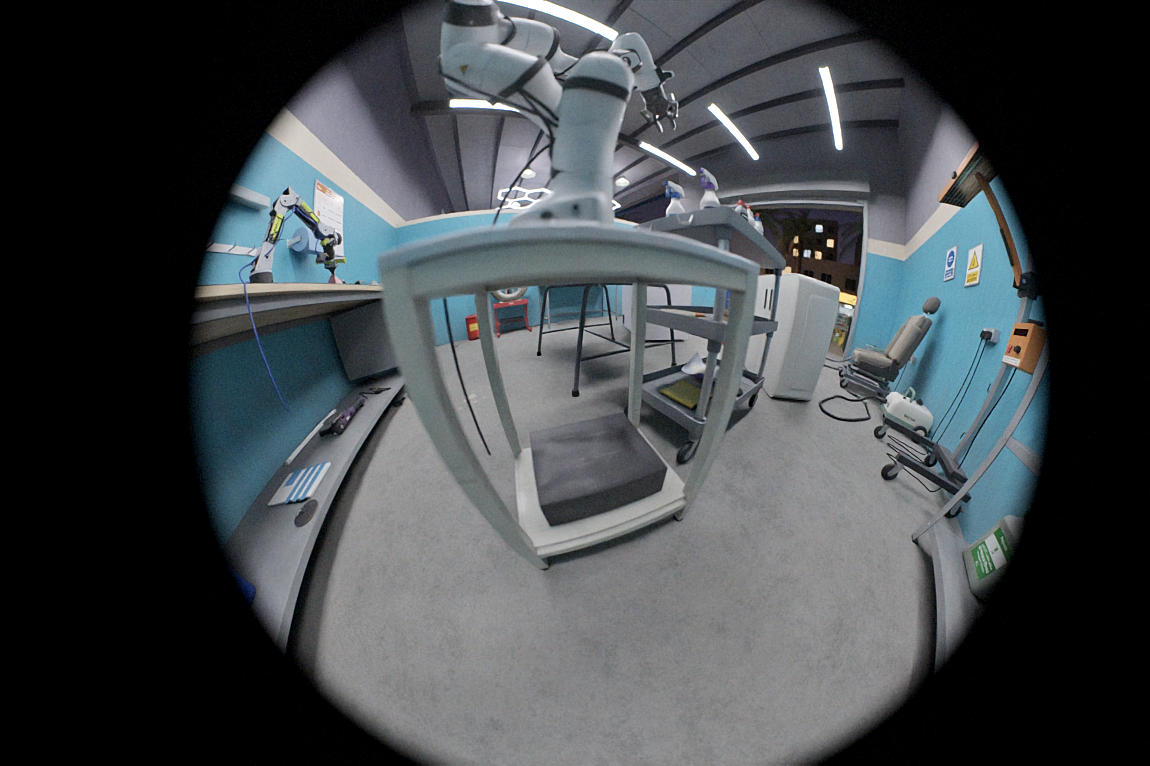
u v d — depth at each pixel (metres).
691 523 0.525
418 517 0.409
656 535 0.498
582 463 0.466
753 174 2.516
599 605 0.308
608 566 0.411
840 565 0.239
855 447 0.660
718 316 0.533
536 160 3.358
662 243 0.177
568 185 0.214
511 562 0.383
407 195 1.449
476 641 0.160
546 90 0.118
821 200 1.716
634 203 6.195
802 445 0.771
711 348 0.575
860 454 0.605
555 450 0.500
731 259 0.217
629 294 2.657
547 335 2.738
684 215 0.480
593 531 0.391
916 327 0.569
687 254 0.200
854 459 0.592
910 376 0.830
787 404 1.139
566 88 0.106
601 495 0.401
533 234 0.132
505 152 2.679
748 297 0.257
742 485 0.633
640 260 0.179
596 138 0.179
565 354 1.973
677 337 2.432
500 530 0.254
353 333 0.739
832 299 0.794
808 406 1.098
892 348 0.926
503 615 0.242
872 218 1.106
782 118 1.065
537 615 0.264
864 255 1.512
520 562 0.389
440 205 3.301
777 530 0.434
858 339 2.091
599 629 0.251
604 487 0.404
